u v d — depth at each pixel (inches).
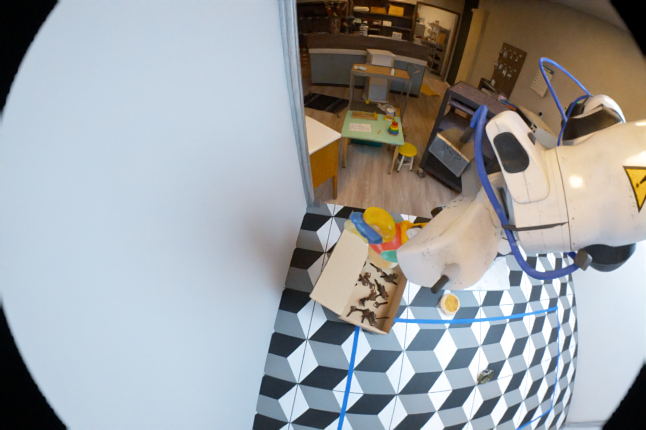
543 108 50.19
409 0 106.90
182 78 5.77
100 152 3.12
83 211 2.71
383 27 137.64
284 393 17.75
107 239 3.75
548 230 3.37
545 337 17.39
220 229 11.24
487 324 21.69
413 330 22.68
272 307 22.27
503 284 24.55
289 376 19.25
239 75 9.69
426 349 20.93
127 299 4.38
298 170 26.32
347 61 120.25
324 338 22.47
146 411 2.85
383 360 20.55
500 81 79.60
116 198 4.11
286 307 24.75
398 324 23.32
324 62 123.21
